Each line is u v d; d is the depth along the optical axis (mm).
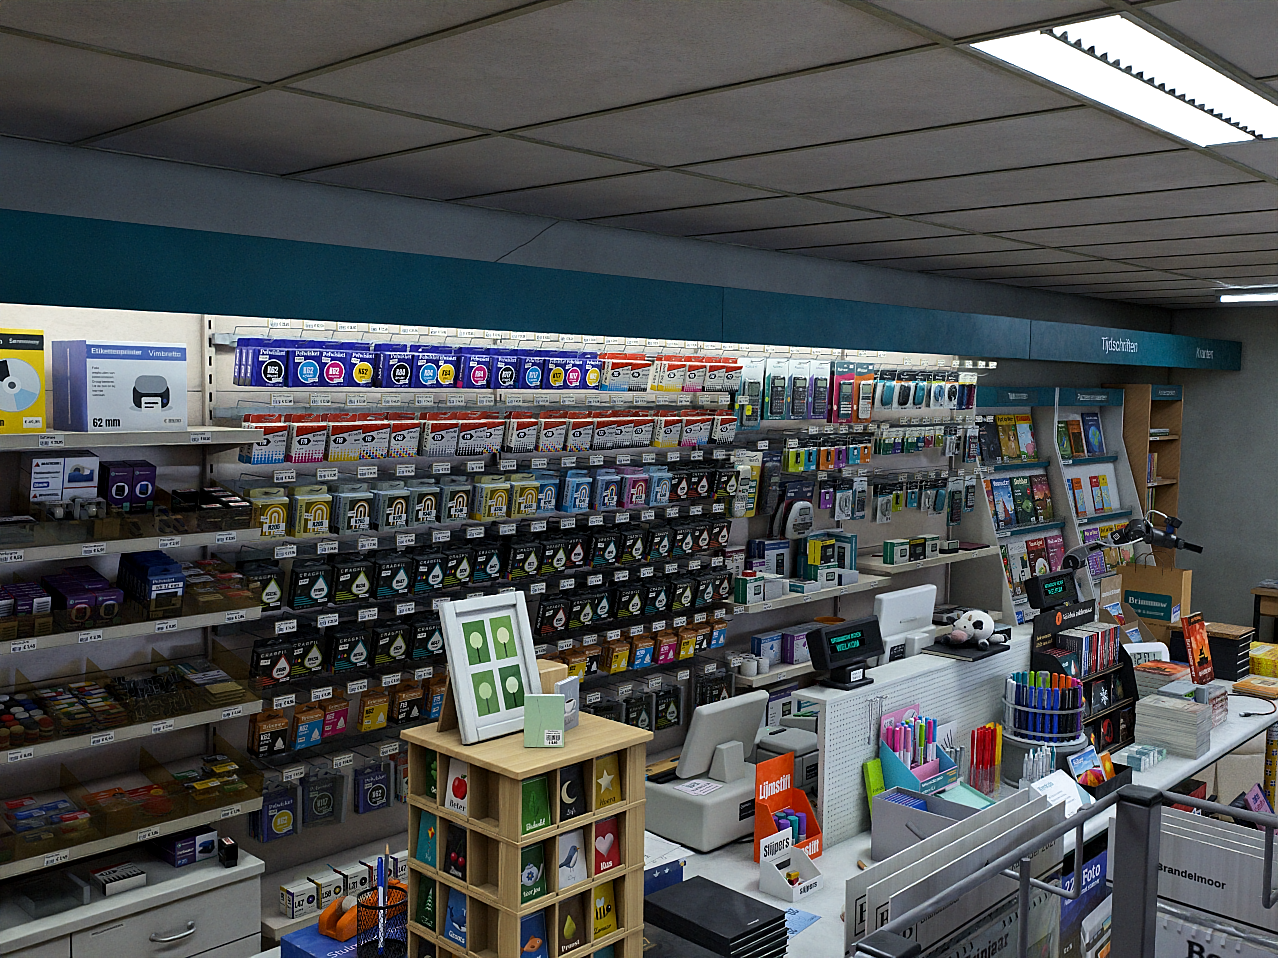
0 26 2074
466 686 1701
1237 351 8420
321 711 3444
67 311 3090
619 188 3698
